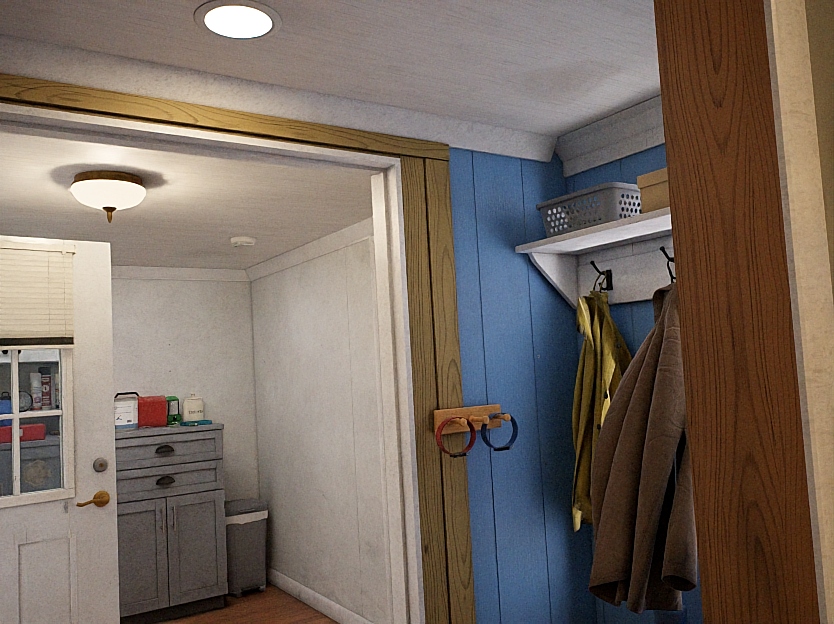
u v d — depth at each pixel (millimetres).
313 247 4009
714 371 854
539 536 2230
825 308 784
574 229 2107
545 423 2286
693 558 1685
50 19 1425
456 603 2017
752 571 816
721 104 844
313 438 4126
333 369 3907
